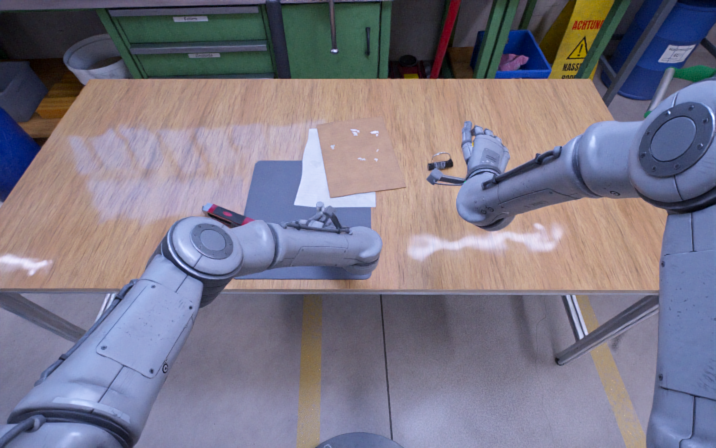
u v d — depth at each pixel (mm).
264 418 1343
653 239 927
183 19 1468
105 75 1768
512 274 874
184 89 1277
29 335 1517
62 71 2283
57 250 915
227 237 460
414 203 994
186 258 410
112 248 918
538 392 1389
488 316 1556
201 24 1488
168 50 1534
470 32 2466
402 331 1521
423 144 1121
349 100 1241
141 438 1308
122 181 1042
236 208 987
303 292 895
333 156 1086
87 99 1248
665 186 259
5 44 2397
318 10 1446
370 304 1588
